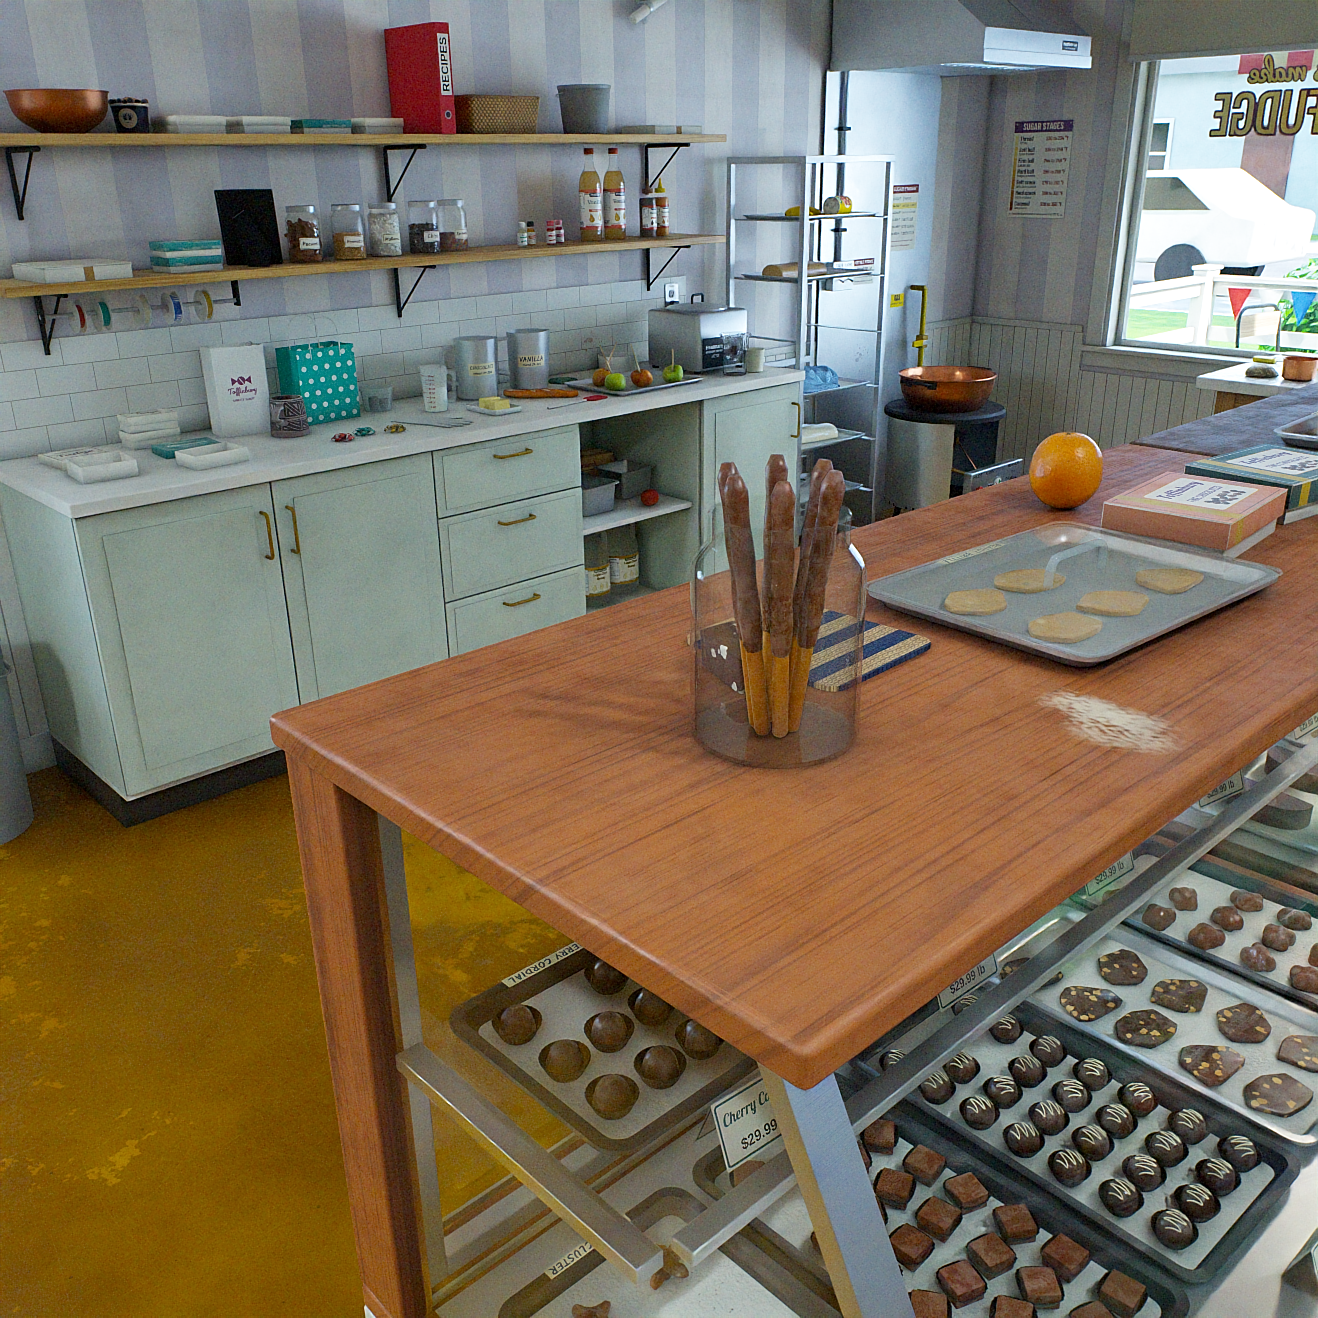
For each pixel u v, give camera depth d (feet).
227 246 11.418
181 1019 8.327
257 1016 8.344
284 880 9.926
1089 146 18.169
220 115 11.353
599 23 13.882
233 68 11.320
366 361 13.010
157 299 11.412
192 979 8.735
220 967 8.861
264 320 12.134
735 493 2.374
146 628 10.136
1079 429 19.471
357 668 11.643
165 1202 6.857
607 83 14.175
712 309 14.556
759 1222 3.557
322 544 11.036
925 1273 3.436
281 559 10.815
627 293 15.181
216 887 9.845
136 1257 6.514
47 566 10.357
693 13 14.747
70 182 10.652
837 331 18.030
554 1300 3.373
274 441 11.443
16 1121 7.458
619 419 14.918
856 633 3.181
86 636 10.086
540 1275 3.399
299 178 12.016
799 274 15.204
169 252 10.736
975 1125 3.911
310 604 11.116
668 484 14.591
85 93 9.804
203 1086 7.717
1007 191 19.298
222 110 11.353
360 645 11.597
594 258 14.723
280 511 10.681
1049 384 19.638
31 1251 6.560
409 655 12.012
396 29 12.018
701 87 15.136
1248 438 5.322
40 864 10.211
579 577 13.274
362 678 11.712
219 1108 7.535
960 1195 3.615
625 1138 2.617
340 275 12.578
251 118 10.835
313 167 12.082
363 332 12.896
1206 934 4.802
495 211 13.620
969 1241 3.535
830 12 16.283
